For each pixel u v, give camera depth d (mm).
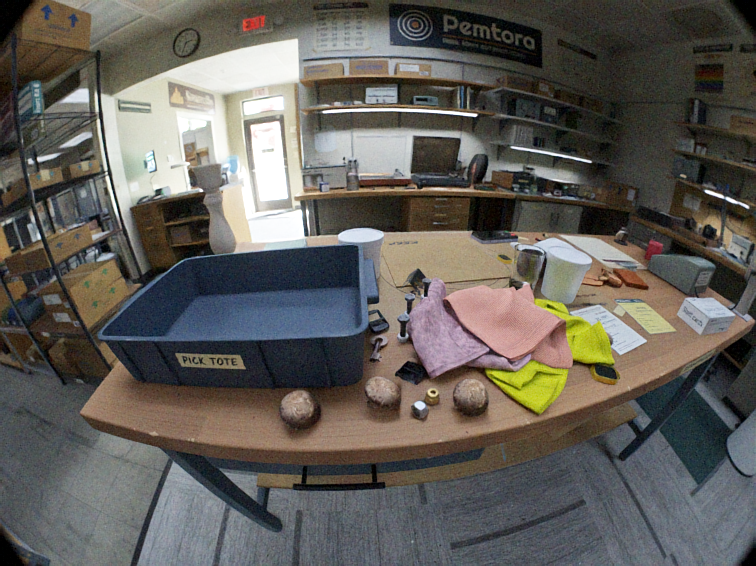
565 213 2041
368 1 1553
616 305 472
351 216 2589
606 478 750
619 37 1333
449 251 736
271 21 1532
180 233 2527
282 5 1486
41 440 644
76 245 827
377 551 654
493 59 1872
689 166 1211
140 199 2292
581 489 745
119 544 444
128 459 797
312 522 740
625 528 530
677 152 1306
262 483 694
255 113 4465
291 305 496
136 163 2218
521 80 1790
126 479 707
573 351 341
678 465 650
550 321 344
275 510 765
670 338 353
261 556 597
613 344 361
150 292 371
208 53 1606
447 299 415
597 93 1983
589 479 772
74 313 790
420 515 771
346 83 1909
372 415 289
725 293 1118
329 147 2233
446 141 2282
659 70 1245
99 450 775
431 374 329
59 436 729
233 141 4634
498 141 2294
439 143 2289
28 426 662
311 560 612
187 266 486
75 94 1502
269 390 318
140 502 642
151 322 365
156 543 519
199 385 307
